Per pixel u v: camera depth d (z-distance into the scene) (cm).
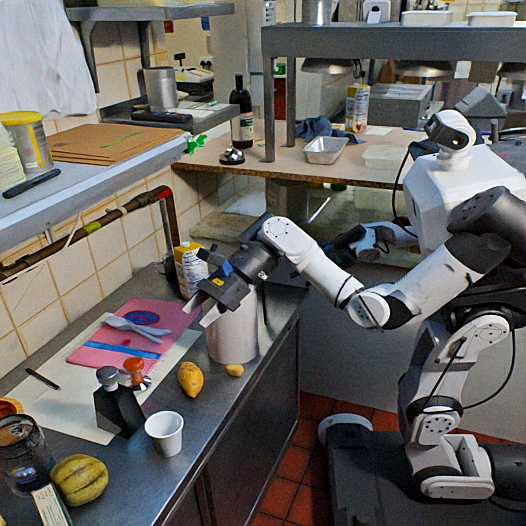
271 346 128.2
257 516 170.9
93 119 131.4
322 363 209.4
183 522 112.3
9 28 97.6
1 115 91.2
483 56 126.4
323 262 100.4
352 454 171.4
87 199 90.5
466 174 94.4
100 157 98.9
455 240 84.0
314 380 217.0
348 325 192.6
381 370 200.0
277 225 101.5
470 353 116.8
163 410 109.0
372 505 154.4
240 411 125.5
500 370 179.7
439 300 87.7
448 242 85.4
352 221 193.5
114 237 150.3
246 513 151.2
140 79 145.7
